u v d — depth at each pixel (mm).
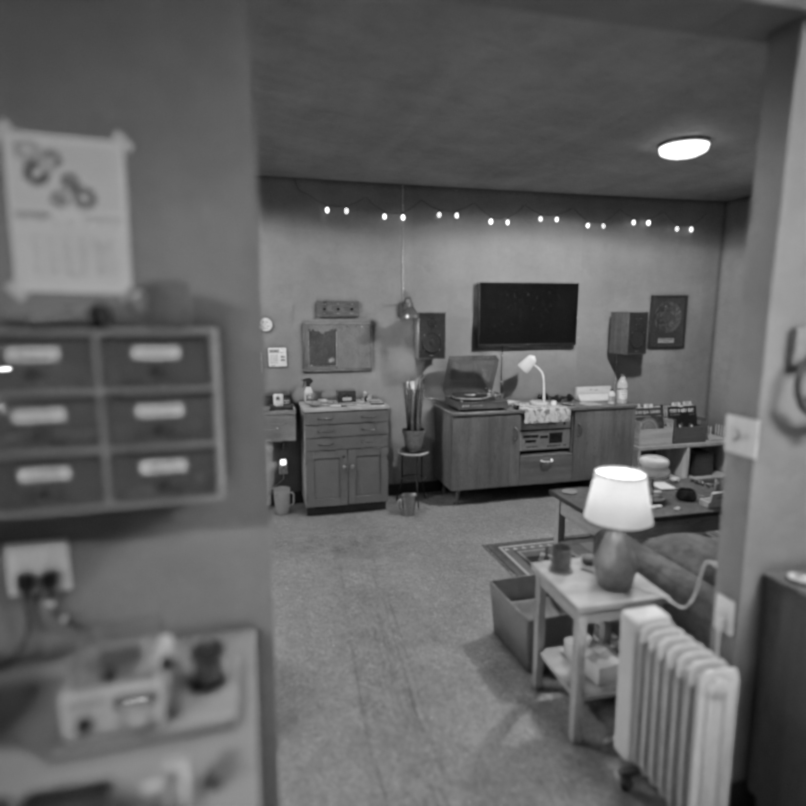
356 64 2404
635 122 3154
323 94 2736
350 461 4522
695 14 1494
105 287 1197
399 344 4881
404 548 3944
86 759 993
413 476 5102
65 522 1250
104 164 1162
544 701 2417
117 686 1017
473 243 4911
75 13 1115
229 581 1363
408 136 3389
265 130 3286
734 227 5410
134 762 985
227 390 1293
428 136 3389
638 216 5276
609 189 4893
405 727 2266
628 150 3703
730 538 1810
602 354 5404
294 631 2933
